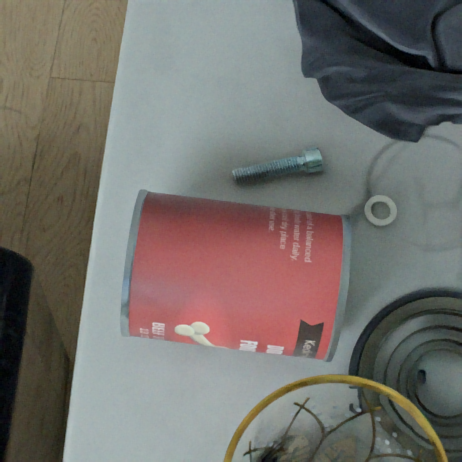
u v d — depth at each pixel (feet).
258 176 1.830
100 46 5.466
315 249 1.541
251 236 1.545
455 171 1.887
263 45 1.981
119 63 1.952
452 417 1.673
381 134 1.912
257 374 1.705
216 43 1.977
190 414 1.670
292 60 1.970
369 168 1.880
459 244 1.825
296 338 1.553
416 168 1.885
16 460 3.423
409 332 1.750
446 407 1.696
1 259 3.413
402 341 1.718
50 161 5.160
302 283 1.523
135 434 1.650
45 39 5.469
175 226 1.546
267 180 1.858
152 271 1.522
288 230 1.560
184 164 1.863
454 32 1.820
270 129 1.903
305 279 1.524
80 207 5.061
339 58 1.889
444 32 1.853
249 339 1.565
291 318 1.532
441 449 1.162
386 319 1.733
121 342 1.715
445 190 1.869
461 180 1.880
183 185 1.845
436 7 1.843
